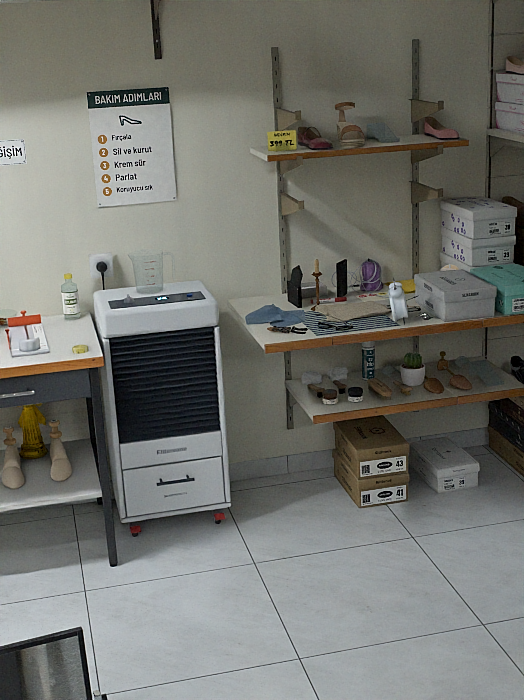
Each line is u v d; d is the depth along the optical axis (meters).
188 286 3.868
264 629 3.270
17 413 4.032
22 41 3.643
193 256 4.016
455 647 3.130
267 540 3.825
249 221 4.028
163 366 3.696
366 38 3.928
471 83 4.078
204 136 3.891
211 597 3.466
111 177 3.848
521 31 4.055
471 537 3.774
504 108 4.031
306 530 3.885
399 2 3.918
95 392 3.485
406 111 4.049
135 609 3.417
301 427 4.341
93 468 3.816
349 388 3.979
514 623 3.237
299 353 4.240
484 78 4.085
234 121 3.901
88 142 3.797
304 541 3.804
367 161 4.070
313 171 4.030
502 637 3.168
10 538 3.935
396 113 4.041
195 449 3.809
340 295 4.003
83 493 3.616
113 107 3.776
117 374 3.682
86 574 3.650
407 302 3.922
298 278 3.917
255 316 3.822
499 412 4.382
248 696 2.951
